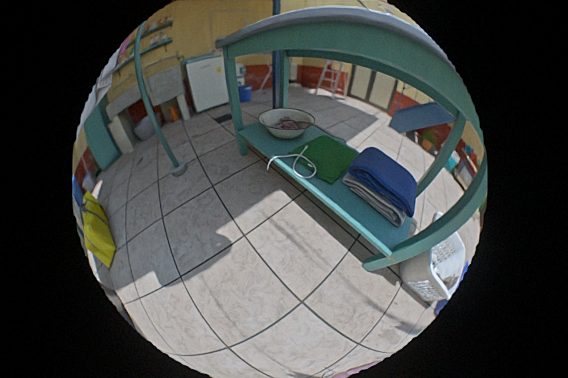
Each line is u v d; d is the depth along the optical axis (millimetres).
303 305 400
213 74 1478
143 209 651
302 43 236
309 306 396
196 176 871
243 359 190
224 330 297
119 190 735
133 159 1060
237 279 471
